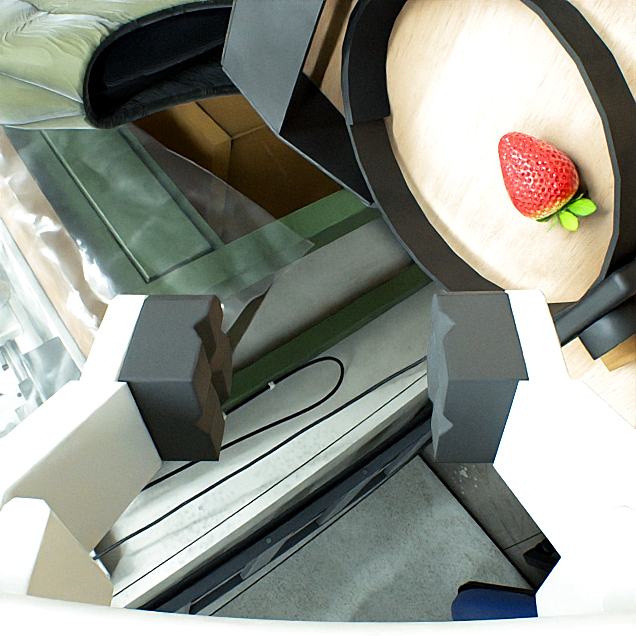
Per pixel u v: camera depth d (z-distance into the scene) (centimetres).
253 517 94.1
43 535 5.5
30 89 42.1
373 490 188.4
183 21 44.4
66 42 40.6
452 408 7.1
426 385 113.2
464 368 6.9
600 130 26.1
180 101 51.1
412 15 31.3
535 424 6.6
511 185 27.9
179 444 8.0
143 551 87.5
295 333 113.7
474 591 125.9
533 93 28.0
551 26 21.6
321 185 115.1
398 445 124.2
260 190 102.7
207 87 51.8
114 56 43.0
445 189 35.9
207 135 86.3
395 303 117.0
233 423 101.8
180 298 8.1
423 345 118.1
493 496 178.0
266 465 99.0
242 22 34.9
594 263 29.8
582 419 6.1
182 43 45.4
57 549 5.8
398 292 115.4
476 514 189.9
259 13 33.2
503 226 33.6
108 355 7.4
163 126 95.5
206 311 7.8
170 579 89.8
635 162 22.1
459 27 29.4
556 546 7.0
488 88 29.9
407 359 115.6
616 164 21.5
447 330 7.6
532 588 179.7
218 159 88.4
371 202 36.6
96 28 41.0
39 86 41.9
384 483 190.3
